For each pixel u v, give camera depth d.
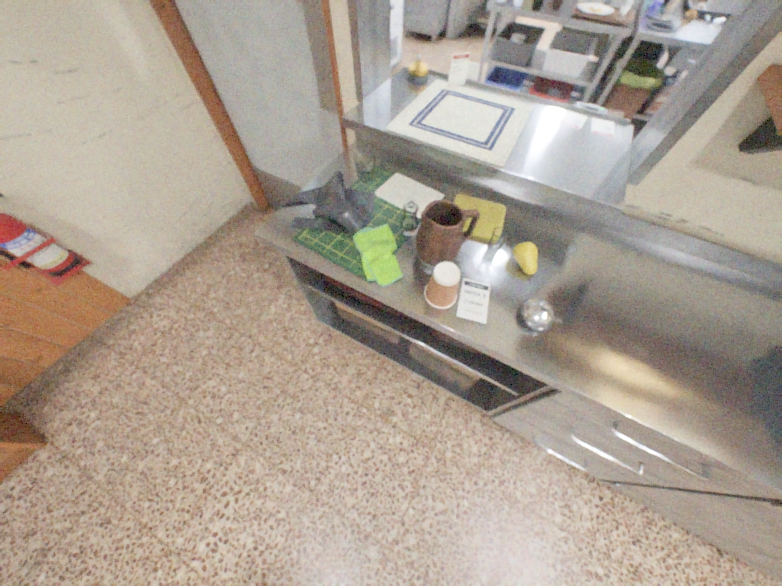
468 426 1.401
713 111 0.651
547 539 1.182
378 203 0.969
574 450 1.062
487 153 0.868
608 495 1.270
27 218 1.158
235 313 1.696
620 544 1.182
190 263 1.874
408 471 1.293
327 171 1.059
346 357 1.571
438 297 0.724
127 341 1.584
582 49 2.683
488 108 1.021
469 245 0.881
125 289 1.592
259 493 1.234
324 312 1.565
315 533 1.169
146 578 1.088
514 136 0.925
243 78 1.358
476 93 1.081
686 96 0.703
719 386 0.667
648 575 1.135
